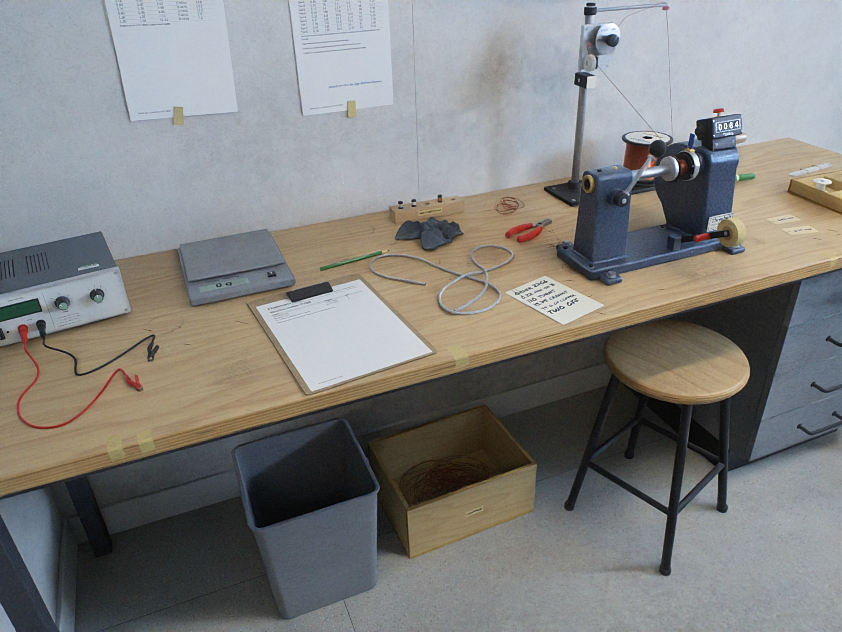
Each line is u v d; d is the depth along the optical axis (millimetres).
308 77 1427
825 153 1911
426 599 1575
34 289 1133
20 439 951
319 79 1438
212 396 1024
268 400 1011
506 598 1571
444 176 1665
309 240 1505
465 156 1662
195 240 1500
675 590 1576
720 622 1502
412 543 1648
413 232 1501
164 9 1268
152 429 961
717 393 1410
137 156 1373
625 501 1815
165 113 1353
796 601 1541
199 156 1419
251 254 1382
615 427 2074
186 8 1282
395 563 1665
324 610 1558
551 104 1686
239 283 1289
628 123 1804
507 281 1311
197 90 1356
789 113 2013
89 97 1291
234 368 1086
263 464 1608
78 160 1334
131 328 1202
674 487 1524
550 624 1510
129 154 1365
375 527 1492
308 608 1541
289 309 1236
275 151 1476
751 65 1872
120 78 1296
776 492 1827
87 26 1236
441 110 1581
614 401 2183
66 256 1239
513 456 1806
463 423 1906
